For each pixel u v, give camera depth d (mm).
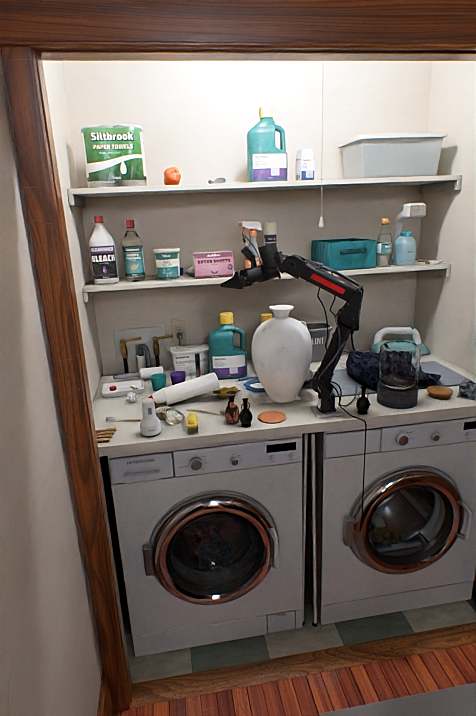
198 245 2141
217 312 2244
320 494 1786
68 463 1373
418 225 2278
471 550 1947
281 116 2040
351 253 1972
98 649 1568
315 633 1917
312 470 1730
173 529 1636
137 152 1777
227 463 1644
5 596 820
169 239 2113
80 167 1973
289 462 1683
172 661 1824
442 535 1864
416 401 1674
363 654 1812
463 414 1663
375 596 1943
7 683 796
